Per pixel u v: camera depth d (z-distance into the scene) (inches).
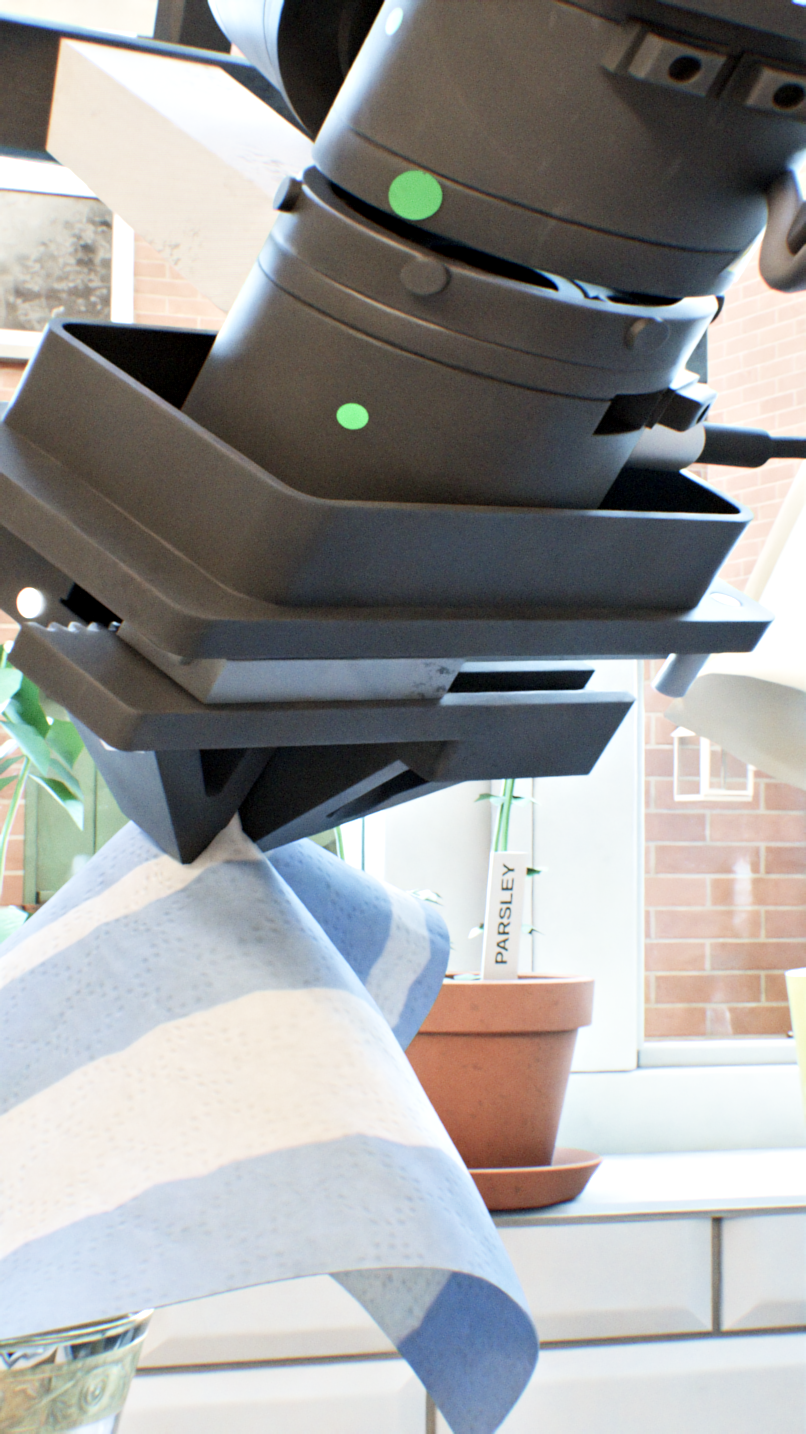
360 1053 15.92
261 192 16.01
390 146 14.11
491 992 36.79
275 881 16.66
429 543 14.55
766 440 16.44
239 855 16.69
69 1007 16.68
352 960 18.02
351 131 14.36
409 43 14.01
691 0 13.08
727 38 13.49
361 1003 16.32
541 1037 37.31
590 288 15.50
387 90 14.12
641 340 14.42
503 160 13.83
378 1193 15.12
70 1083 16.32
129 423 14.73
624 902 45.51
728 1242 38.36
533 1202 36.97
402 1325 16.93
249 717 14.48
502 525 14.77
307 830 16.85
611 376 14.59
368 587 14.52
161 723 14.14
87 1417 15.71
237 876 16.62
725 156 13.92
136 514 14.71
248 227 16.08
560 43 13.53
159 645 13.92
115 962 16.70
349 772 16.19
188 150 16.49
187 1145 15.55
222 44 18.63
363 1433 36.07
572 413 14.64
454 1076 36.93
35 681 14.54
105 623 15.66
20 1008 16.93
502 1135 37.16
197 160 16.43
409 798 16.79
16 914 35.69
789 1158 43.88
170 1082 15.92
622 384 14.69
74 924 17.13
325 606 14.44
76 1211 15.58
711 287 14.62
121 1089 16.07
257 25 16.09
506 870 37.11
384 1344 36.38
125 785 16.75
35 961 17.12
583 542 15.25
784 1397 38.36
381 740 15.23
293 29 15.51
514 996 36.89
